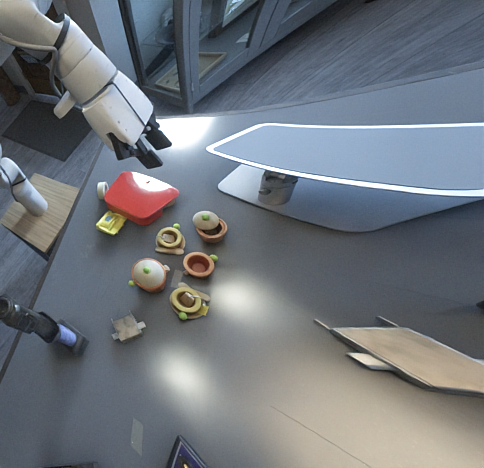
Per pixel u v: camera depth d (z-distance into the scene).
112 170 0.923
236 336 0.557
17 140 2.837
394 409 0.495
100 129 0.450
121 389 0.603
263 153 0.587
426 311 0.524
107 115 0.425
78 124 2.438
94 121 0.445
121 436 0.571
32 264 1.921
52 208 1.188
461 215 0.566
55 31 0.381
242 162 0.574
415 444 0.486
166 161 0.832
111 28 1.824
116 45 1.910
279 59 1.773
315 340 0.529
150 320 0.639
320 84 1.593
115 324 0.647
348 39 1.674
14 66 2.899
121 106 0.431
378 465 0.485
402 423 0.491
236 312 0.573
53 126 2.623
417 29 1.583
